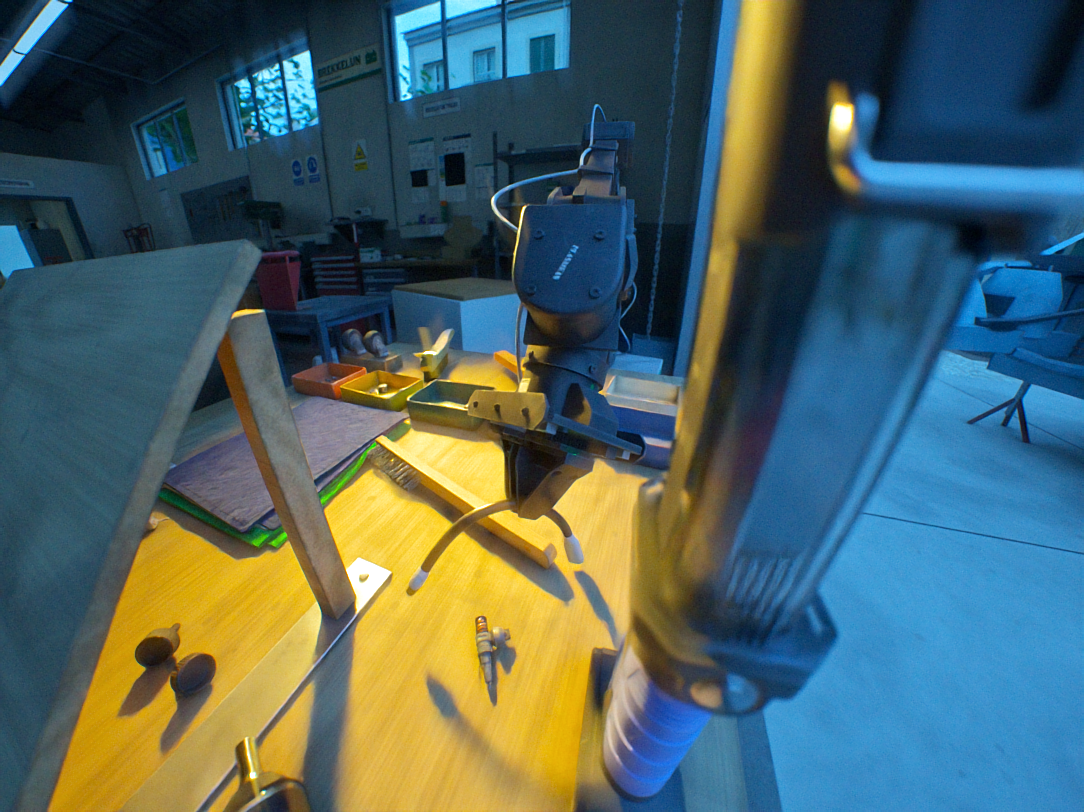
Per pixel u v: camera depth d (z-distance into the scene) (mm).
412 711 188
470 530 330
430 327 1752
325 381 687
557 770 163
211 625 226
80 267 198
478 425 512
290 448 187
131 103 4106
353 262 3102
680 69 2082
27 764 82
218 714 174
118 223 4770
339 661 212
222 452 408
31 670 93
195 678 188
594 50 2209
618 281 167
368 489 383
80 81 3613
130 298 151
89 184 4363
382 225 3393
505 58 2487
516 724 183
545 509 232
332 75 2945
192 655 188
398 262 2754
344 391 573
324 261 3228
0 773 84
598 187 309
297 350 3560
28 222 4752
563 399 222
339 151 3242
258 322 160
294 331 3659
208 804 142
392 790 154
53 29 3163
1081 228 2782
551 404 222
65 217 5040
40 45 3232
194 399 121
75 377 146
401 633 233
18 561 115
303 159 3431
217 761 155
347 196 3414
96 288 173
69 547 106
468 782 158
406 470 408
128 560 105
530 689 201
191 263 139
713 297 67
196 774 149
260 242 3904
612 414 210
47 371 162
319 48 2885
